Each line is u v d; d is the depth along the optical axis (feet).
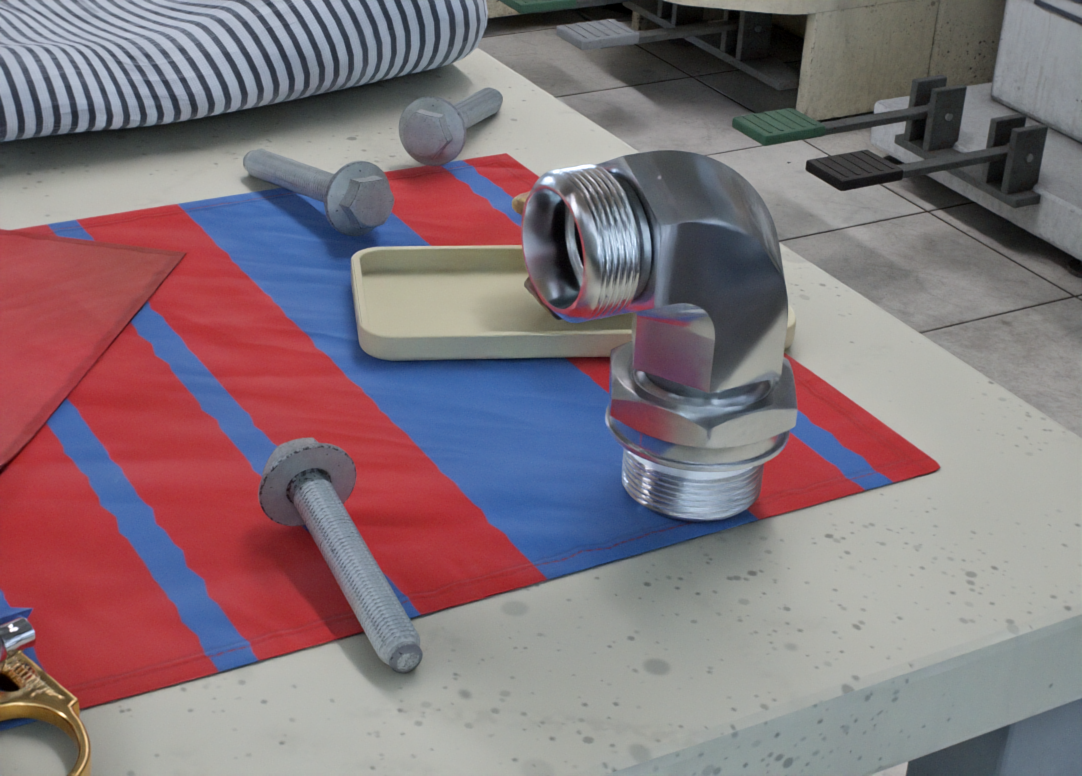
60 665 1.661
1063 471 2.040
